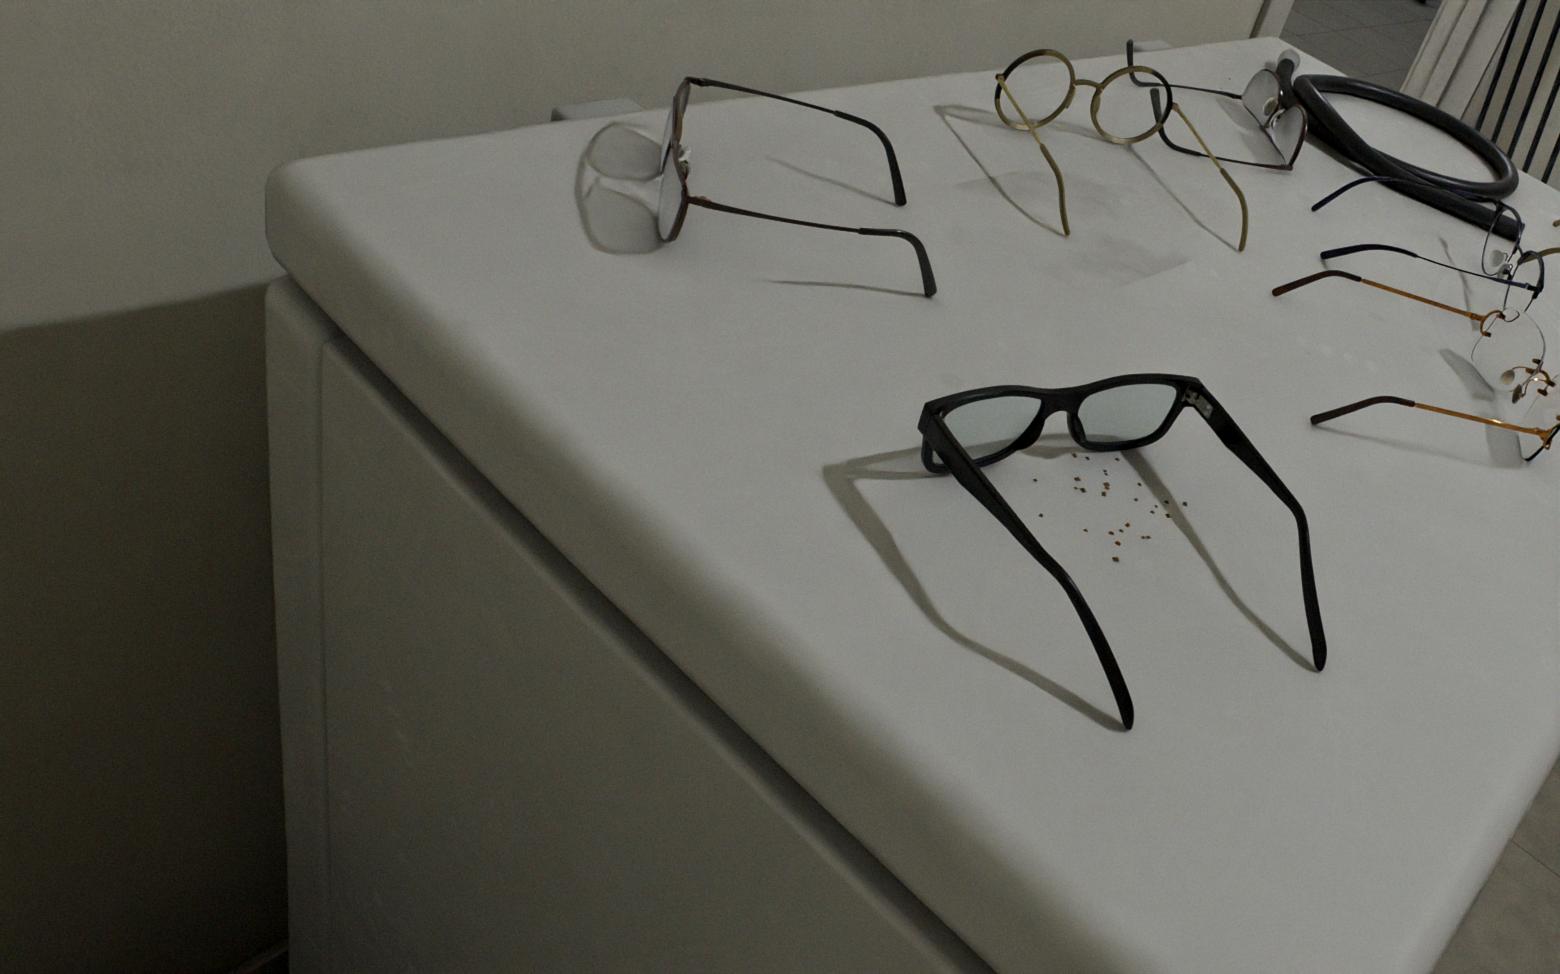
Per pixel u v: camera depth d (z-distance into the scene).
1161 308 0.697
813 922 0.442
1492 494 0.650
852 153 0.727
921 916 0.418
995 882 0.380
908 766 0.395
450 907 0.640
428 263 0.514
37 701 0.717
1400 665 0.511
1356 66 4.712
